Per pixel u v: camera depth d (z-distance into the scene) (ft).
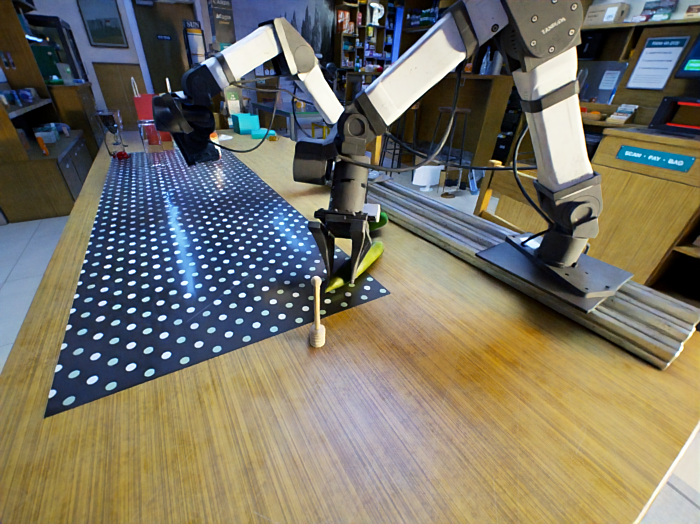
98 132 12.340
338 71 21.582
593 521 0.820
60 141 9.100
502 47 1.340
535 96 1.288
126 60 15.997
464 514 0.826
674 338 1.393
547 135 1.365
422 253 2.074
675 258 5.595
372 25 20.826
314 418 1.046
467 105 11.763
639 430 1.048
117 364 1.197
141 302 1.521
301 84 2.531
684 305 1.522
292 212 2.590
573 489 0.886
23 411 1.018
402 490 0.871
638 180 5.048
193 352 1.265
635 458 0.967
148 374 1.164
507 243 1.995
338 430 1.013
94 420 1.005
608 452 0.981
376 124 1.375
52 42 13.843
